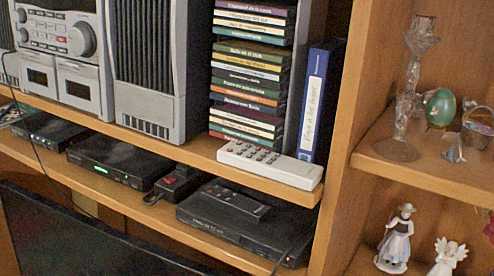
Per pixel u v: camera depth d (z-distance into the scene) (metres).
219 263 1.309
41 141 1.020
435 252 0.940
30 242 1.223
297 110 0.702
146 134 0.748
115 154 0.951
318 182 0.634
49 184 1.532
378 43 0.588
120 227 1.519
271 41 0.611
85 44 0.704
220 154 0.666
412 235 0.957
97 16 0.687
